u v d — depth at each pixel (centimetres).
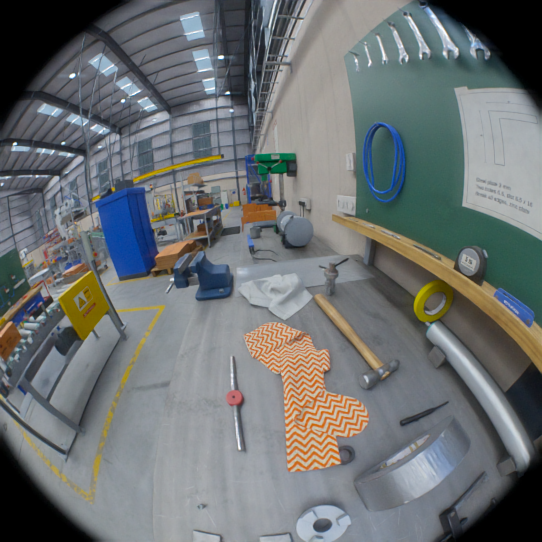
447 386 21.4
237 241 439.8
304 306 52.0
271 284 59.1
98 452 41.4
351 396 26.6
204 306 54.7
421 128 25.8
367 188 60.2
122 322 169.4
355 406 24.5
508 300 11.8
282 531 7.1
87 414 63.6
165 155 1210.3
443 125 18.8
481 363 21.2
